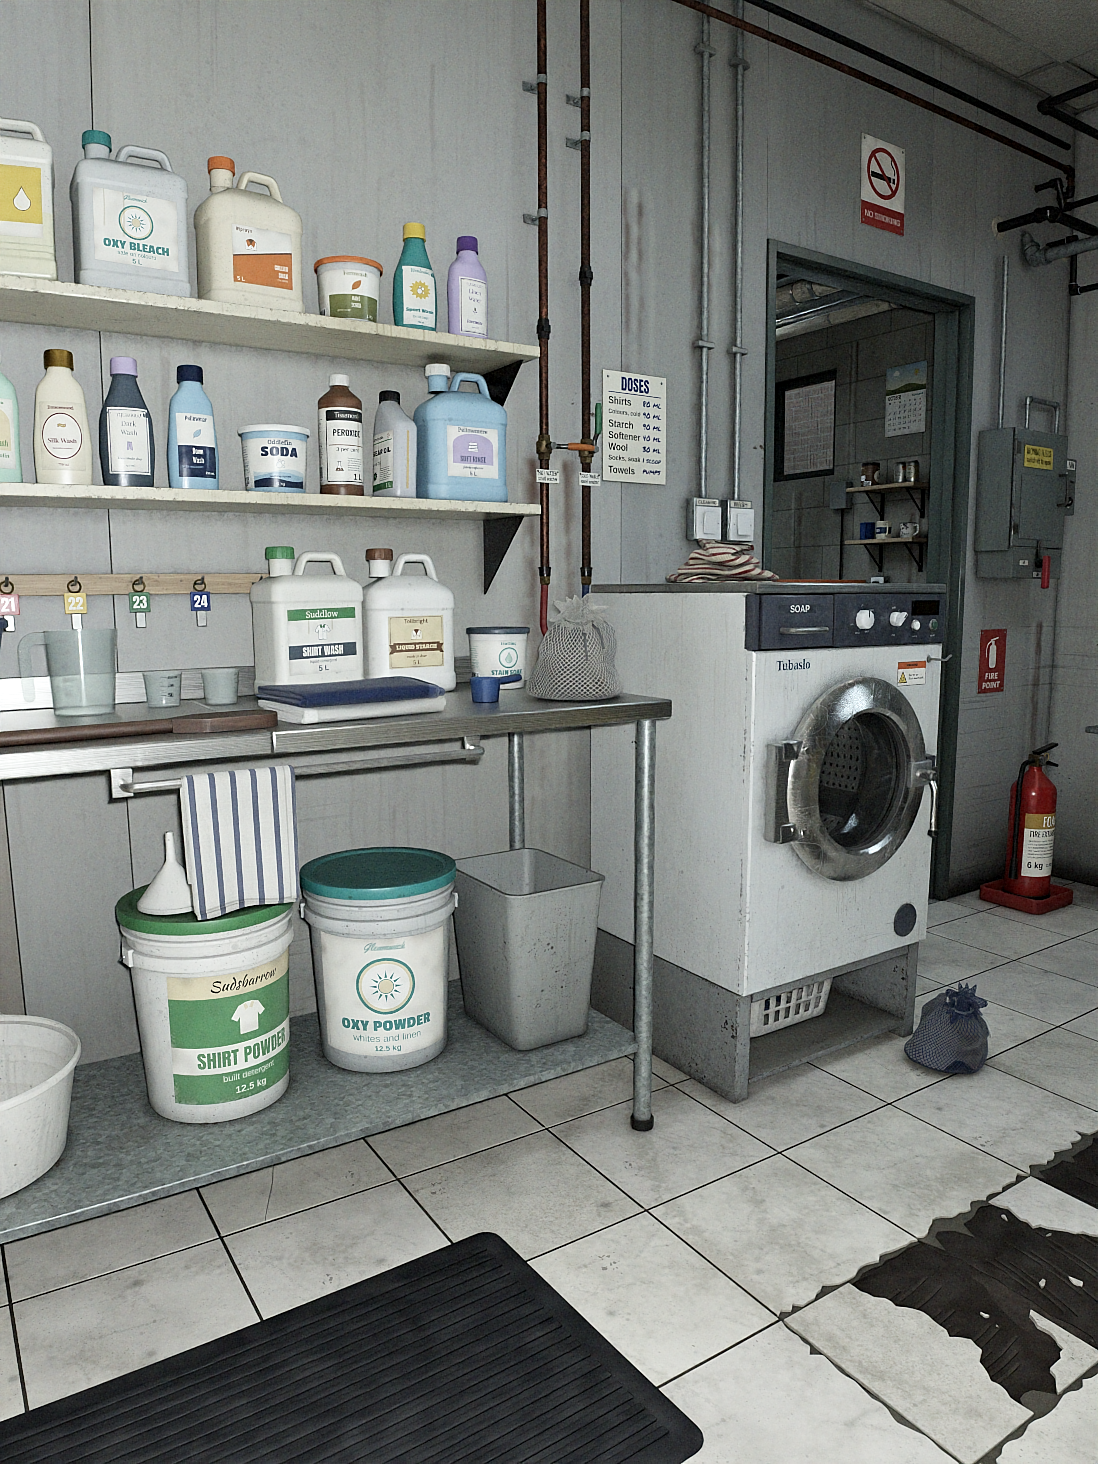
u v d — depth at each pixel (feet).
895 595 6.987
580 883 6.301
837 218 9.167
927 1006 7.518
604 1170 6.056
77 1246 5.278
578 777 8.303
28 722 5.181
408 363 6.951
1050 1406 4.162
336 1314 4.771
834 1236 5.379
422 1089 5.834
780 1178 5.945
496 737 7.822
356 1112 5.567
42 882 6.135
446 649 6.562
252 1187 5.866
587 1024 6.722
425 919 5.946
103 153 5.420
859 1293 4.918
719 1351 4.547
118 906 5.423
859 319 17.598
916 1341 4.572
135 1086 5.839
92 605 6.105
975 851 11.592
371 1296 4.890
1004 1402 4.182
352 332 6.093
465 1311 4.787
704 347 8.389
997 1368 4.399
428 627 6.470
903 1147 6.254
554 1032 6.409
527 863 7.161
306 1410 4.171
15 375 5.709
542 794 8.126
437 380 6.740
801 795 6.533
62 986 6.271
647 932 6.317
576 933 6.352
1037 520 10.691
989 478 10.631
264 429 5.958
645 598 7.205
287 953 5.713
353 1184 5.911
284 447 6.026
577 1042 6.450
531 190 7.400
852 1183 5.876
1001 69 10.142
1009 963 9.367
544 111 7.176
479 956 6.549
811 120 8.849
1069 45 9.548
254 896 4.634
